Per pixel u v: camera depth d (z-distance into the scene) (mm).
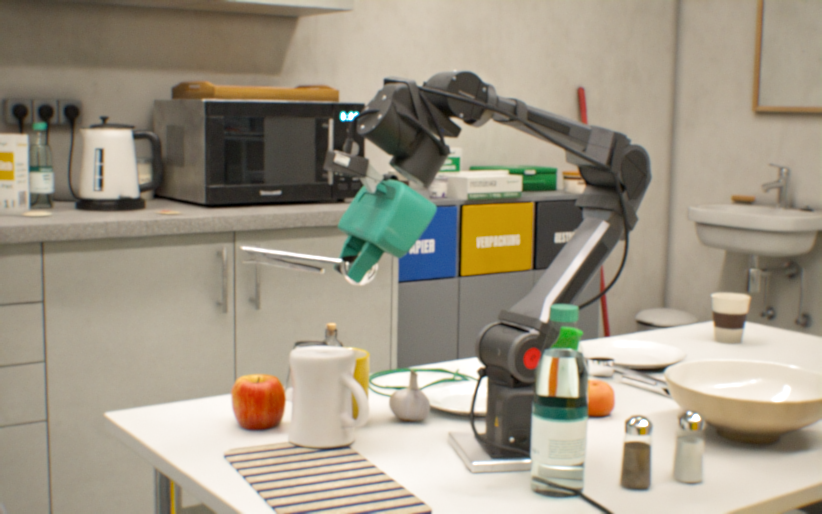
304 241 2877
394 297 3068
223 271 2704
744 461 1377
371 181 1244
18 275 2452
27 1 2950
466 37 3833
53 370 2524
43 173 2762
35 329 2488
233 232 2753
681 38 4442
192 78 3256
